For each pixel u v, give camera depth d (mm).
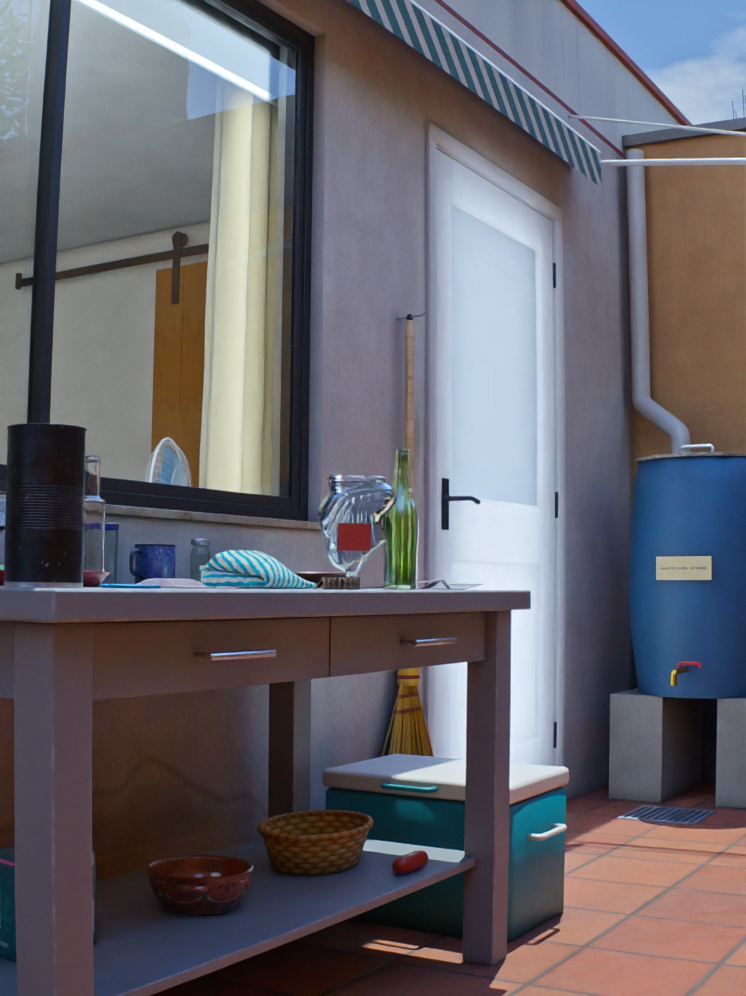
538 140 4405
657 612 4374
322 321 3174
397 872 2341
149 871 2053
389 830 2789
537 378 4350
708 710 4870
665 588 4349
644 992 2275
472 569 3873
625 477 5044
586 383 4706
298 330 3155
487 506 3954
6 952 1734
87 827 1516
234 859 2155
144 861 2545
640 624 4453
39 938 1471
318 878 2316
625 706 4470
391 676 3418
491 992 2298
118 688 1611
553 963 2479
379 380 3406
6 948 1735
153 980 1675
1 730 2231
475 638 2483
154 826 2576
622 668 4965
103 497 2532
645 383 4998
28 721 1497
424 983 2357
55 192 2437
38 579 1516
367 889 2233
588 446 4703
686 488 4339
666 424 4809
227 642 1809
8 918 1733
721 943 2585
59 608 1450
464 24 3932
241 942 1877
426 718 3561
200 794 2709
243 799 2839
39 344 2410
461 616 2434
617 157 5118
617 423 4982
